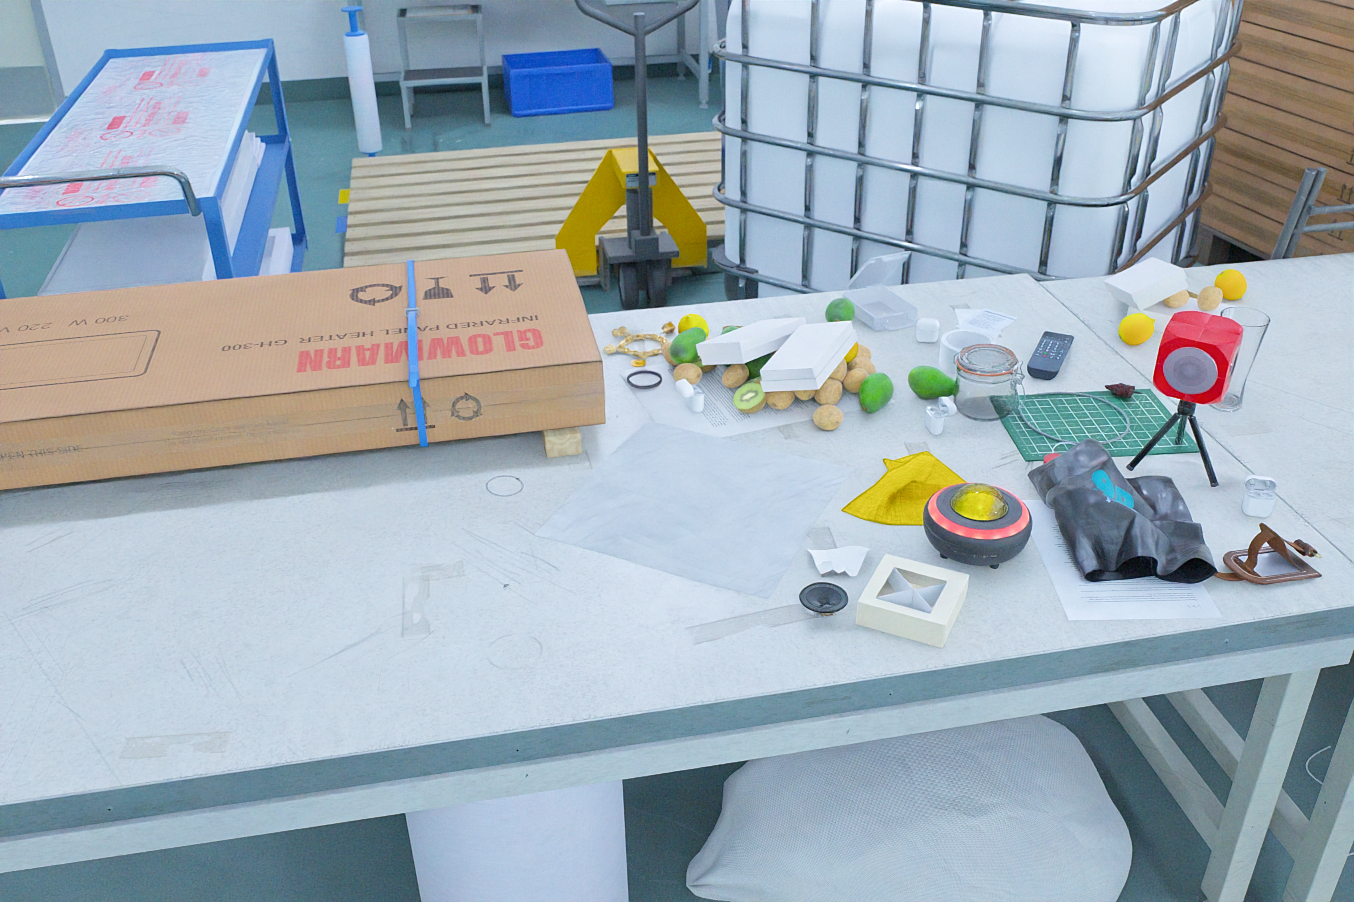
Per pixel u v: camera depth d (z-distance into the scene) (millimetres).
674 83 6865
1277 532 1850
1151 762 2250
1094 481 1844
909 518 1895
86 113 3366
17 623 1707
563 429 2066
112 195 2773
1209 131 3466
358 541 1866
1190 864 2217
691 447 2085
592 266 4411
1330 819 1949
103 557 1839
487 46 6707
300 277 2330
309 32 6494
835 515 1907
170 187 2819
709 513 1915
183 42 6397
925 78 3129
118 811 1459
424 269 2353
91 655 1647
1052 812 2071
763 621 1690
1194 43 3205
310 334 2115
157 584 1780
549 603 1730
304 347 2072
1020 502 1796
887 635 1660
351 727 1524
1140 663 1672
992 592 1737
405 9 6266
